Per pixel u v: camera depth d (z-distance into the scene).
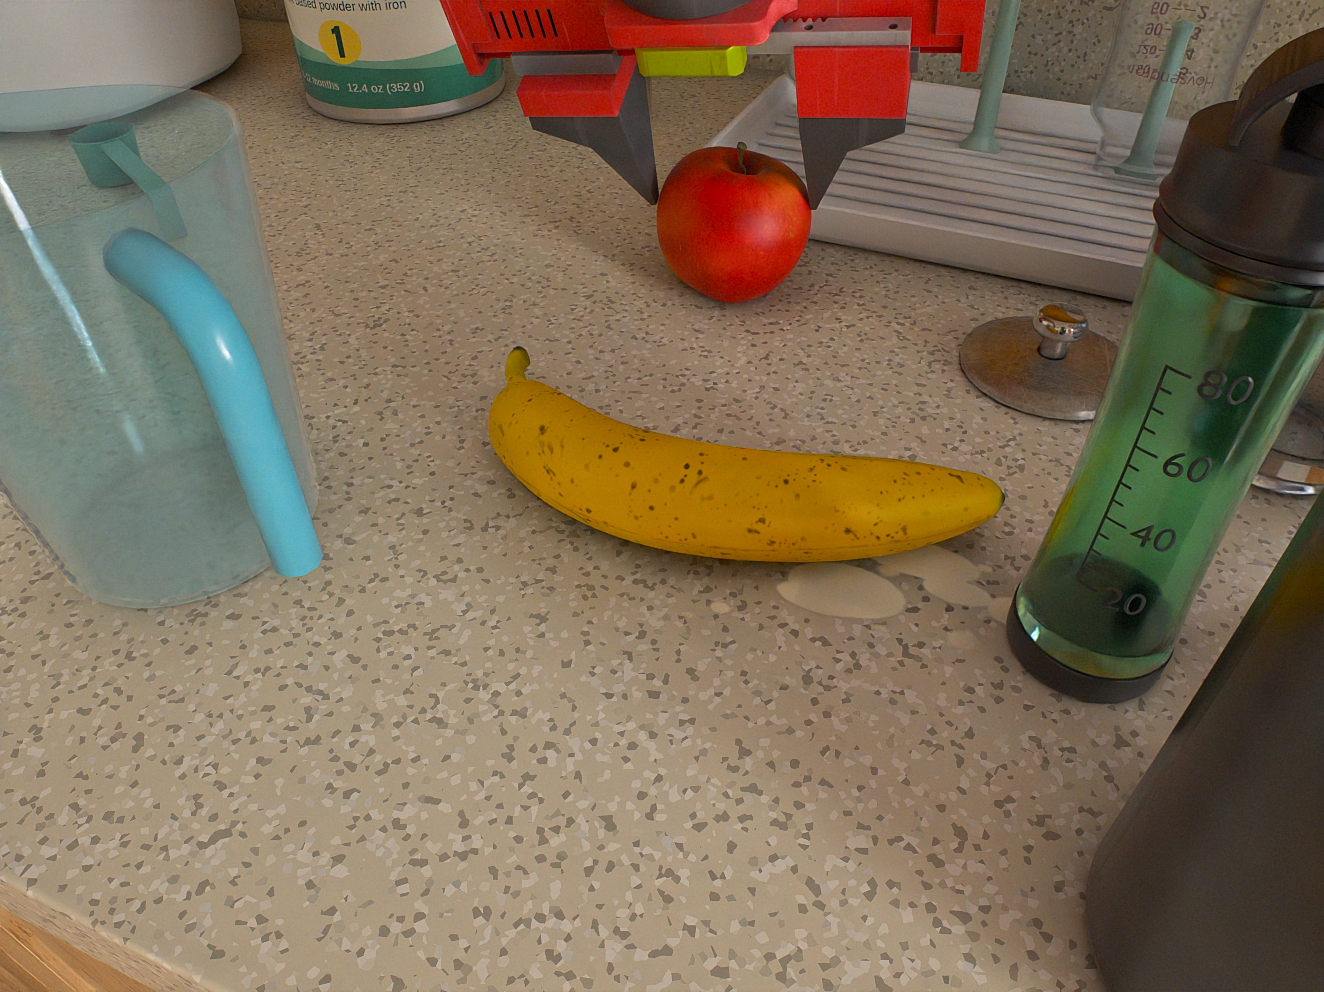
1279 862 0.134
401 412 0.343
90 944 0.217
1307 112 0.156
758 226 0.365
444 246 0.443
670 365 0.366
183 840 0.216
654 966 0.195
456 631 0.264
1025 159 0.503
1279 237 0.158
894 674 0.253
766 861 0.213
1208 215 0.165
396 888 0.208
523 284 0.414
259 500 0.214
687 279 0.395
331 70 0.549
